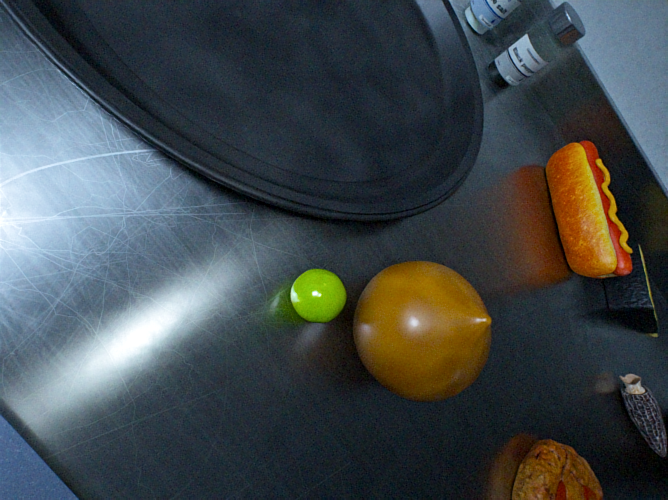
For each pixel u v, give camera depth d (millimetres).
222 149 172
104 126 148
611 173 433
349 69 245
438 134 283
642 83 385
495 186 315
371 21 279
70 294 125
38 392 113
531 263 308
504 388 238
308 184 195
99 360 124
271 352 158
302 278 159
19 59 138
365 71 255
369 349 152
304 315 156
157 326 136
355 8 272
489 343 151
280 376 157
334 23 252
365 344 154
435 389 144
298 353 165
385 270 170
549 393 265
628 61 383
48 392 114
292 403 156
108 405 121
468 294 152
